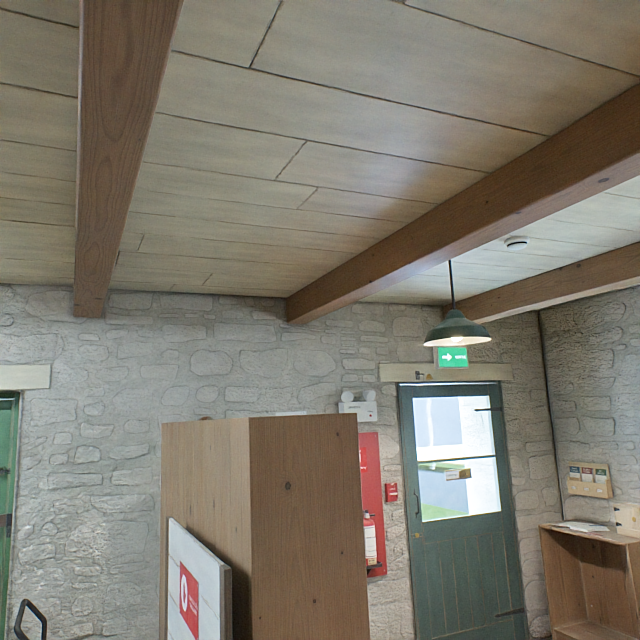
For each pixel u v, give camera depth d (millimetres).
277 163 1943
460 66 1453
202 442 1942
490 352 4808
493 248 3101
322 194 2235
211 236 2680
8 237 2569
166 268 3190
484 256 3255
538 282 3736
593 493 4465
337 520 1498
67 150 1794
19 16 1214
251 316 3962
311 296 3651
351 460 1547
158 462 3520
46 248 2755
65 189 2084
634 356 4247
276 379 3950
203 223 2500
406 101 1601
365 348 4297
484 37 1347
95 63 1067
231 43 1322
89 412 3401
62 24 1243
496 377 4778
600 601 4442
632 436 4254
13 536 3138
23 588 3110
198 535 1948
